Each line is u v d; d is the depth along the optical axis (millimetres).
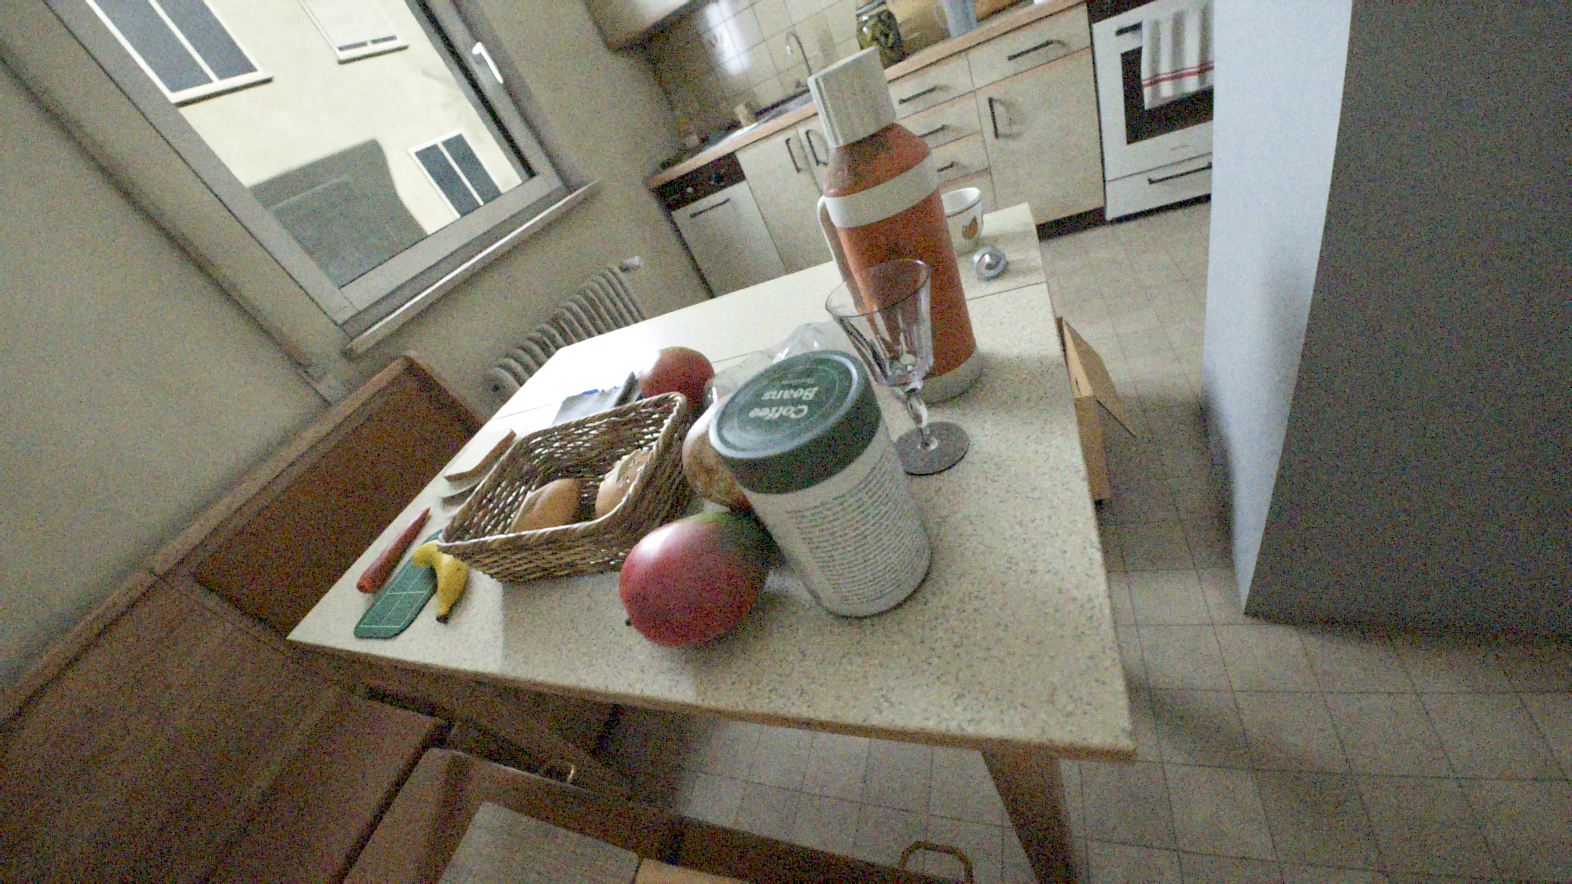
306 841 801
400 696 1011
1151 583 1015
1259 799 715
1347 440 621
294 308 1189
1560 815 552
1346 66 403
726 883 354
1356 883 606
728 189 2389
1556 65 343
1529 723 626
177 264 1002
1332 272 510
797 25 2337
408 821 752
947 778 917
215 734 924
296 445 1098
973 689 299
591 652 450
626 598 371
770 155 2238
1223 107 826
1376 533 691
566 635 479
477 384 1594
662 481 502
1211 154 1798
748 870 530
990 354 529
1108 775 820
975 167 2062
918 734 299
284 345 1147
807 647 366
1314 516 713
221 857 896
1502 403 518
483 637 529
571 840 630
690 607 352
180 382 993
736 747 1126
